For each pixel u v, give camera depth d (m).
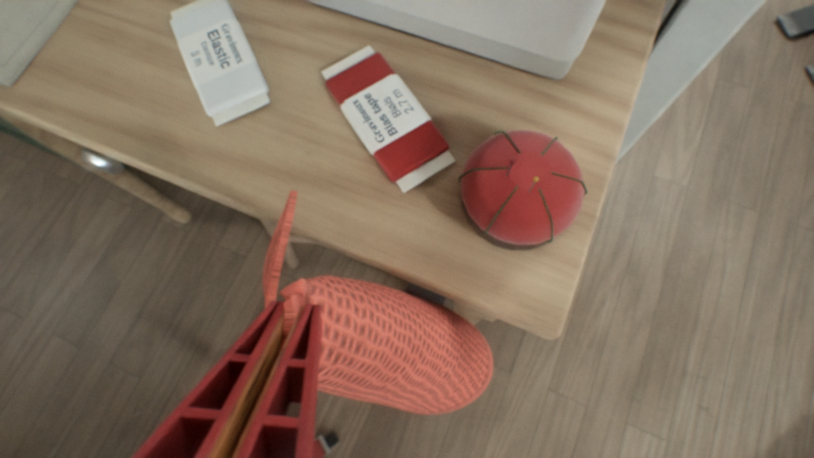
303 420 0.086
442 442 0.921
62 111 0.333
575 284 0.278
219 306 1.030
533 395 0.941
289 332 0.113
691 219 1.044
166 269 1.063
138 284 1.055
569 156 0.260
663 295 0.993
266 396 0.090
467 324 0.346
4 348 1.021
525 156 0.255
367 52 0.332
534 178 0.230
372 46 0.339
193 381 0.981
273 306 0.117
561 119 0.313
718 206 1.051
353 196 0.302
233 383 0.102
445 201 0.297
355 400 0.954
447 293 0.282
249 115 0.325
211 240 1.081
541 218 0.249
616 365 0.953
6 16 0.360
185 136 0.322
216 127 0.323
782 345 0.950
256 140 0.318
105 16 0.360
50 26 0.356
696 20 0.543
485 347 0.350
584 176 0.299
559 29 0.268
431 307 0.288
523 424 0.925
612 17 0.338
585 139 0.307
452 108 0.319
